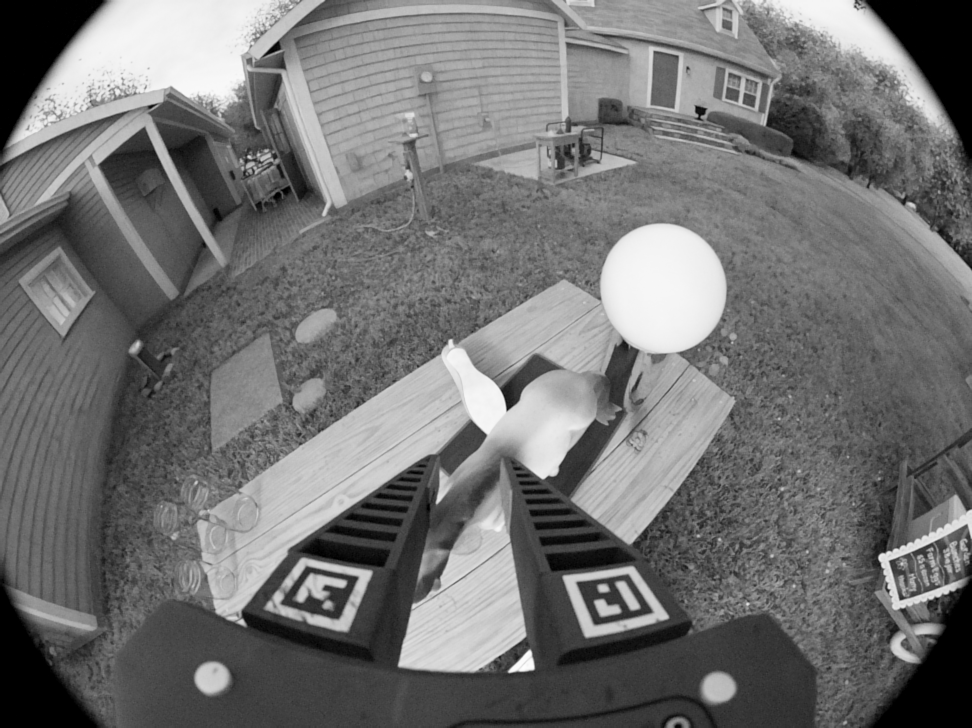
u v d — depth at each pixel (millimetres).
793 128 6230
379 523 82
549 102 4185
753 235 2318
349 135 2975
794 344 1468
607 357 539
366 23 1991
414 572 79
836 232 2563
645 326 367
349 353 1869
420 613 396
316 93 2356
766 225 2530
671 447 520
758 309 1670
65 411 1088
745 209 2764
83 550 730
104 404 1720
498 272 2206
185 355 2204
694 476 1113
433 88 3044
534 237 2490
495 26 2738
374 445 603
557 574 58
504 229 2608
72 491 887
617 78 5917
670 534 994
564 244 2375
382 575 55
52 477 705
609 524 455
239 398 1749
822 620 510
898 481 562
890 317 1418
